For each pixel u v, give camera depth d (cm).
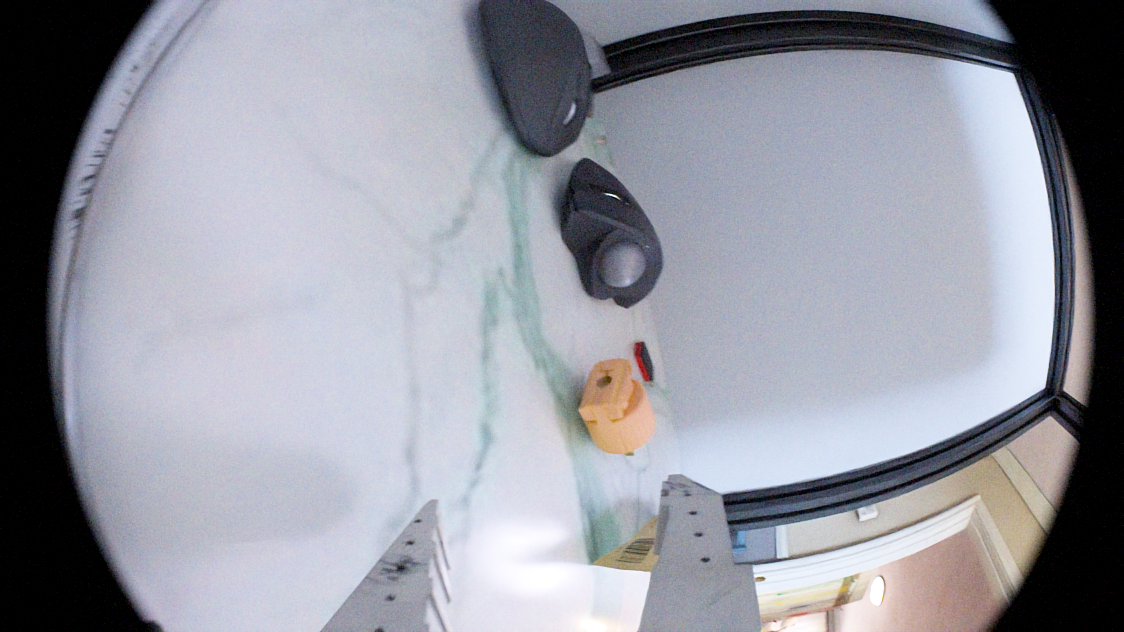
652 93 36.8
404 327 11.5
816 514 36.6
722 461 44.1
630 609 24.0
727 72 33.0
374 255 10.7
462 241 14.9
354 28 9.4
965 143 21.1
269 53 6.2
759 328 39.0
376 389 10.0
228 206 6.0
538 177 22.3
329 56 8.6
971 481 77.7
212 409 5.2
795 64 29.5
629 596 24.2
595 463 22.7
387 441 9.9
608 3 24.9
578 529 19.2
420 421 11.3
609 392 19.8
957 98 19.3
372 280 10.5
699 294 40.7
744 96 33.1
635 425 20.2
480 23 18.2
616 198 23.9
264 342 6.9
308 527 6.7
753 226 36.7
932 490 94.6
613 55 33.7
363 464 8.9
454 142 15.1
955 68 17.3
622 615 22.4
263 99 6.5
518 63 16.5
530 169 21.5
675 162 38.1
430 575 6.1
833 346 35.9
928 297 29.4
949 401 29.5
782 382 39.2
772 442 41.1
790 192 34.2
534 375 18.2
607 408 19.2
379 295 10.7
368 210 10.6
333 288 9.1
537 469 16.9
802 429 39.3
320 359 8.4
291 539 6.1
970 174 22.1
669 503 8.9
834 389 36.8
